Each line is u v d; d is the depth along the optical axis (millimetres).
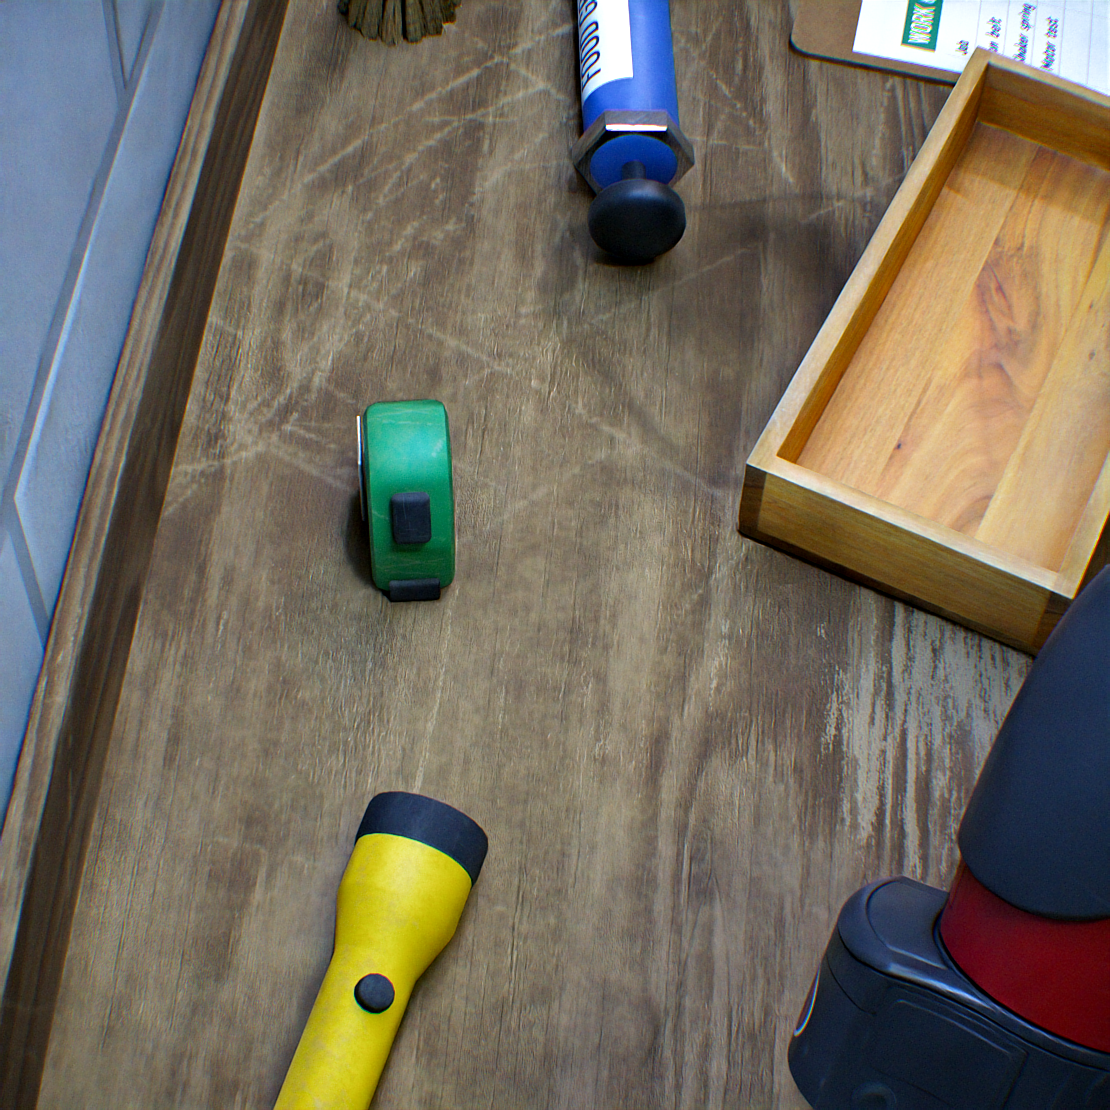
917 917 589
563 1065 839
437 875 837
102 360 922
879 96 1146
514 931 871
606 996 856
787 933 872
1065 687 539
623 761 916
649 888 883
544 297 1059
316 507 986
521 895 880
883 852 893
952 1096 563
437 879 836
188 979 856
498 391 1026
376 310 1053
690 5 1184
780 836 897
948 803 906
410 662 941
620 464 1003
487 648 946
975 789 574
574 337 1045
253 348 1038
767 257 1077
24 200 779
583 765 914
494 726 924
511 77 1147
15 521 813
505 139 1120
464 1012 851
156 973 857
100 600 877
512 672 939
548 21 1173
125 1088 828
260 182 1101
